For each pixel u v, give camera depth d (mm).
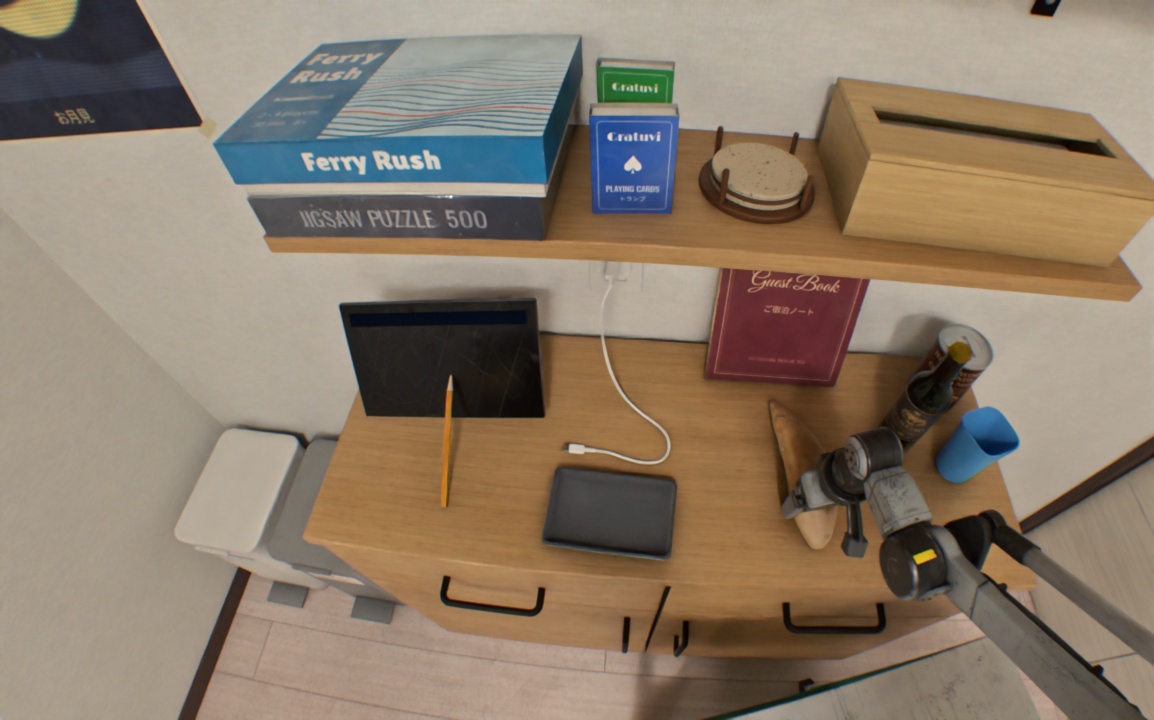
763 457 681
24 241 731
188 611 1106
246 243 723
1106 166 373
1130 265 608
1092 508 1084
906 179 383
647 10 452
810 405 727
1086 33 410
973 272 409
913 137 388
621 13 456
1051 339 735
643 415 719
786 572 588
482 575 655
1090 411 875
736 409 726
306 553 997
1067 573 299
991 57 442
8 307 714
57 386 803
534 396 667
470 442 699
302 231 435
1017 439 573
